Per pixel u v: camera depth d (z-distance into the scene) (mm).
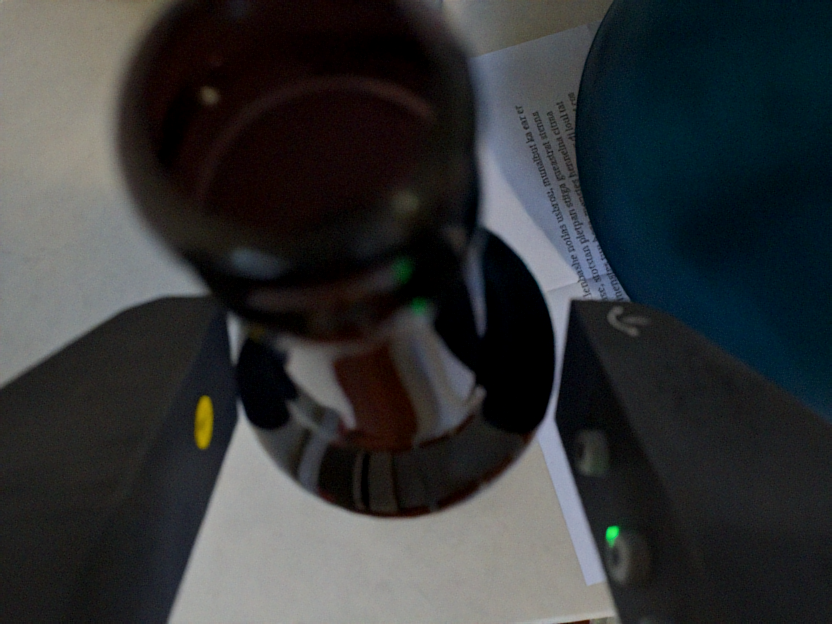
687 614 67
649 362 96
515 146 277
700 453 79
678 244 217
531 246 267
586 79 269
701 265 212
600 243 262
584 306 111
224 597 245
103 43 300
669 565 71
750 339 214
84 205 283
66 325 271
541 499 246
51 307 273
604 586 238
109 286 274
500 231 269
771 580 63
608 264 263
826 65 168
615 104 233
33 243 280
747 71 183
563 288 262
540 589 239
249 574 246
